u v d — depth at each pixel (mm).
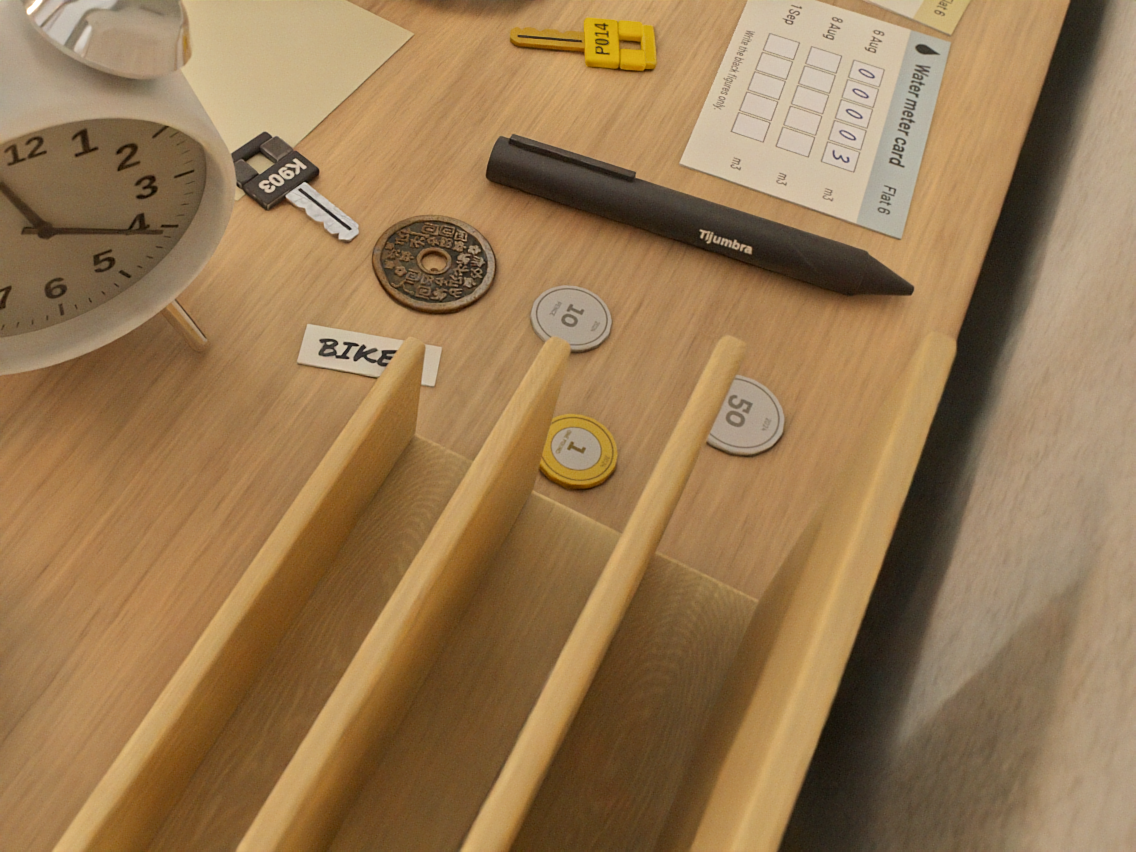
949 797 261
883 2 488
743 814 186
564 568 336
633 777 304
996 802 231
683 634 326
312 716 311
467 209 420
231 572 341
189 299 395
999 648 276
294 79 454
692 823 241
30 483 356
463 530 268
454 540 266
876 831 304
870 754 349
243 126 439
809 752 191
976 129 449
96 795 257
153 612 334
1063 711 219
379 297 398
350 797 286
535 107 449
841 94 456
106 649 328
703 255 411
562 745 308
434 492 348
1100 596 228
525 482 326
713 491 360
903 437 224
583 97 453
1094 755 197
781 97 454
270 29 469
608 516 354
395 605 257
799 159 436
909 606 391
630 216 410
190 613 334
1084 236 385
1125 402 267
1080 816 191
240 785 300
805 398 379
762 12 482
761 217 404
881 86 459
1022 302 438
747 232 400
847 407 378
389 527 342
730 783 216
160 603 336
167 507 352
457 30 472
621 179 410
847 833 332
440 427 370
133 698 320
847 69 464
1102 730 198
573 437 366
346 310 394
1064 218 430
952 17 484
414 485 349
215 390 376
